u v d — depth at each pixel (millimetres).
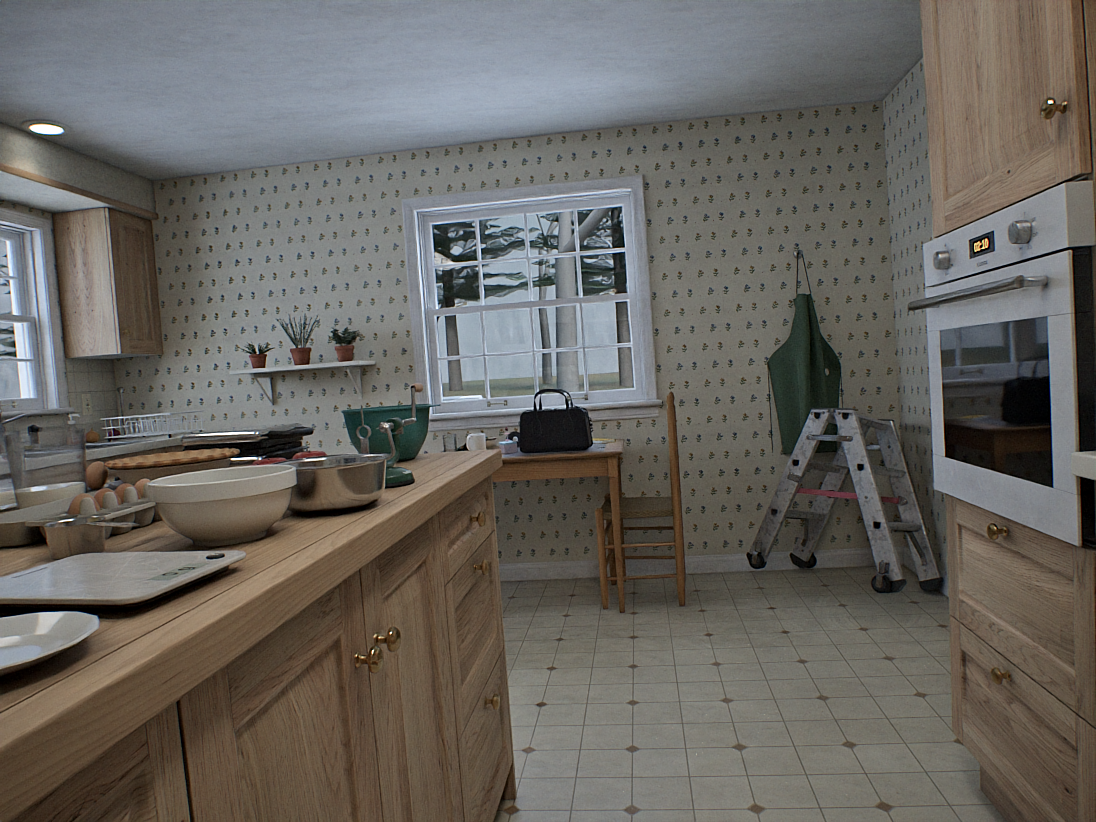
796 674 2567
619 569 3354
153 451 3631
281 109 3254
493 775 1720
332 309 4071
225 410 4178
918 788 1830
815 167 3737
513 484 4013
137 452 3512
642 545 3403
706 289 3836
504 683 1878
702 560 3909
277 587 711
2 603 645
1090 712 1209
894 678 2471
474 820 1507
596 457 3339
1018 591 1438
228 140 3592
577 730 2280
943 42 1603
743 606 3332
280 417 4143
